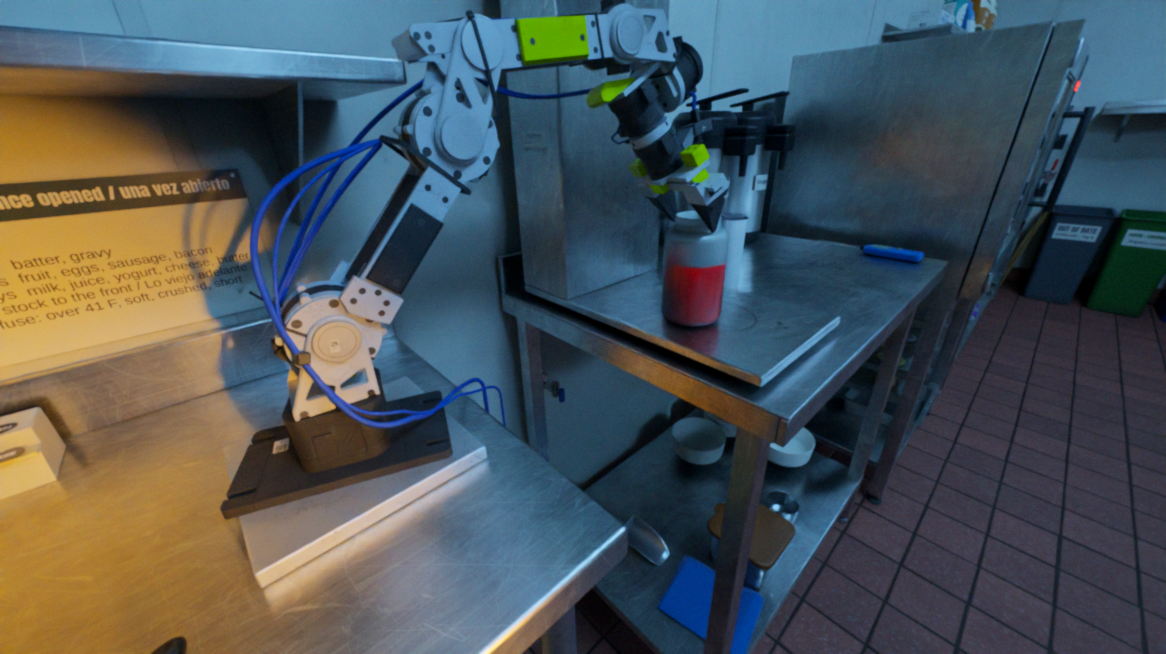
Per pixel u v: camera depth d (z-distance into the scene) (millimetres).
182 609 340
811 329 659
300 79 401
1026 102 953
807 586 1229
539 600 339
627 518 1219
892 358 1159
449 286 859
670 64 536
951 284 1135
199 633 323
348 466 442
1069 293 2963
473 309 913
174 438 535
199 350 602
